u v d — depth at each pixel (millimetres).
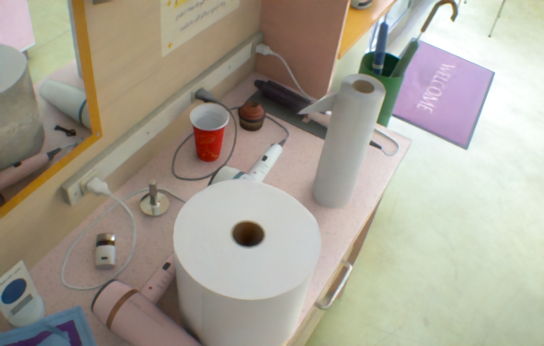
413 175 2338
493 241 2106
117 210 954
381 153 1155
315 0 1098
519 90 2991
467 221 2172
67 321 778
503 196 2310
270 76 1303
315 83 1239
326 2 1087
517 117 2782
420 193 2261
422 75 2939
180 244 682
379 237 2057
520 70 3169
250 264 673
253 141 1133
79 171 844
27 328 747
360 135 880
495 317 1835
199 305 684
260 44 1209
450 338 1756
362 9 1499
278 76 1288
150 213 948
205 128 1071
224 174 949
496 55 3261
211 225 711
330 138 913
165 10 863
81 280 837
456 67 3060
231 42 1137
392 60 2182
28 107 657
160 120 983
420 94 2798
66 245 882
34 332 753
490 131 2652
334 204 1012
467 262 2012
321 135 1169
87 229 908
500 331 1792
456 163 2434
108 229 920
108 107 847
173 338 722
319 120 1169
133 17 796
